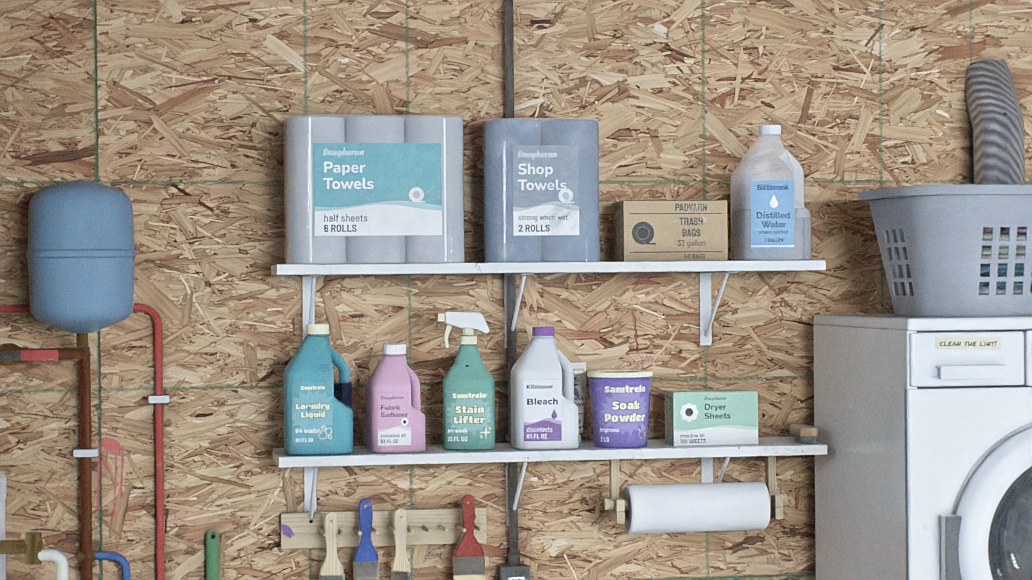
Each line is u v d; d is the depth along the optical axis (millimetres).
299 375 3920
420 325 4186
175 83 4103
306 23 4145
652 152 4263
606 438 4039
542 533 4229
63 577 3711
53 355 3752
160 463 4082
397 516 4105
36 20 4058
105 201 3861
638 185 4259
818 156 4322
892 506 3783
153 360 4099
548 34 4226
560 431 4001
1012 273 3844
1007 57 4389
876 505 3869
